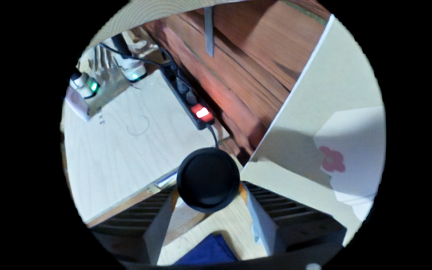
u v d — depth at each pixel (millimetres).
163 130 385
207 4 98
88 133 371
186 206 385
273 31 145
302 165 151
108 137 369
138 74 450
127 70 431
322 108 100
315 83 95
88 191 299
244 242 355
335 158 109
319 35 113
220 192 131
